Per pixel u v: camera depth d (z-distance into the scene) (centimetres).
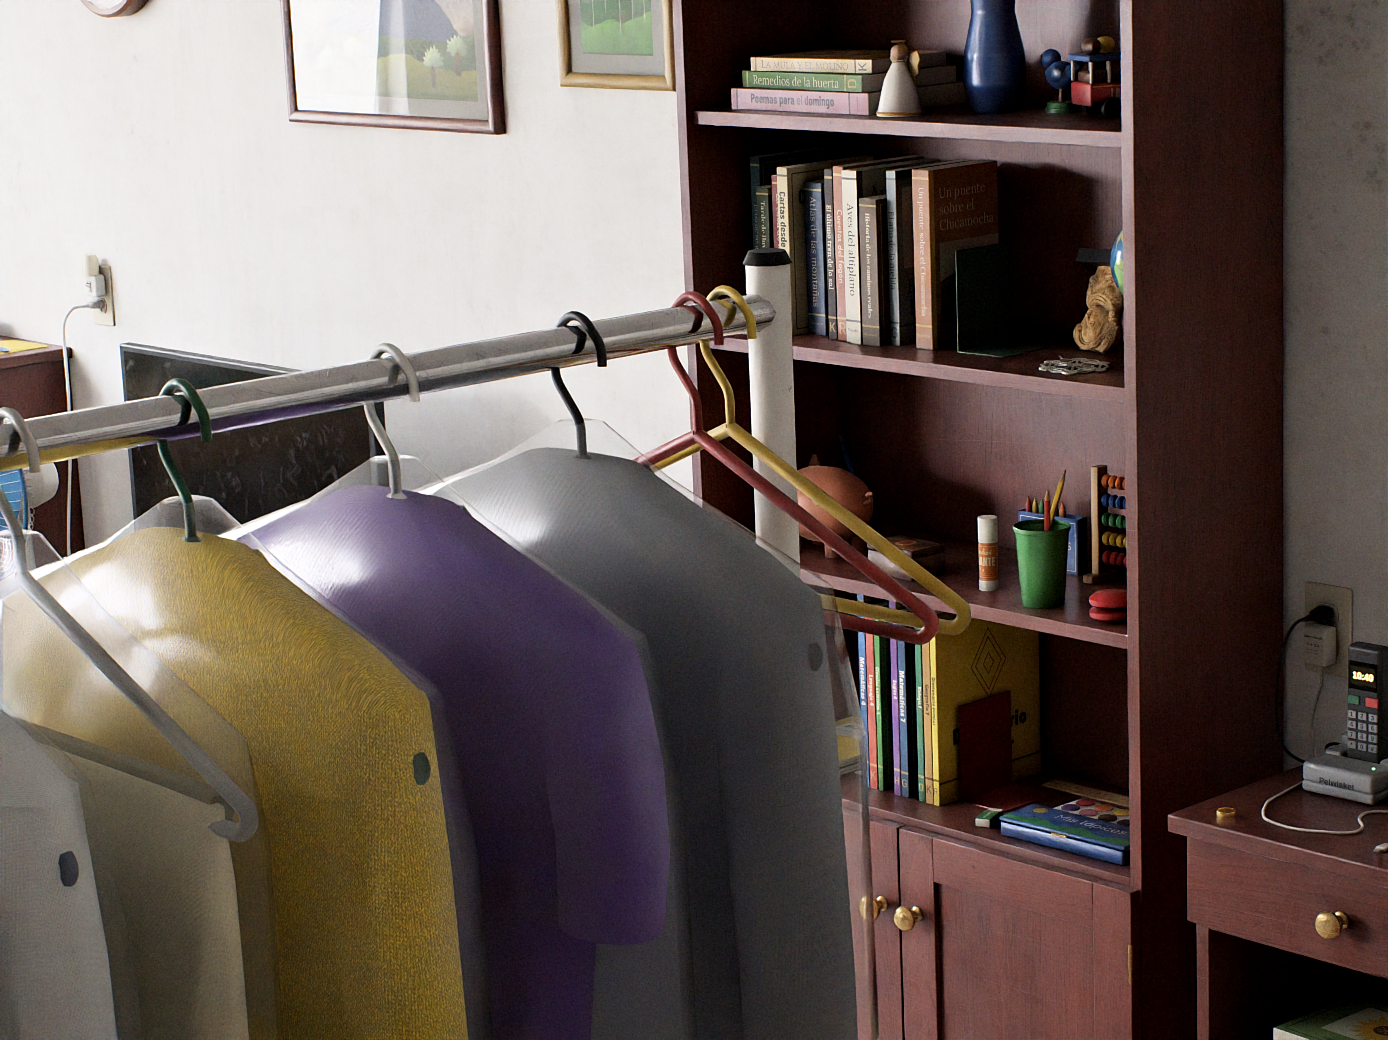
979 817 396.9
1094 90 372.0
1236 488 376.4
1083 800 401.6
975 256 393.6
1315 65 369.9
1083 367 377.5
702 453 420.1
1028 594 384.9
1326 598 382.0
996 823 397.9
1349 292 372.0
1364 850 343.5
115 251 576.1
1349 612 379.7
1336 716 384.7
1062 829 386.4
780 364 195.4
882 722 411.3
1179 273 363.6
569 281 480.0
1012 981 391.6
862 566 183.8
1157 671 370.6
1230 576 377.9
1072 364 379.0
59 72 579.6
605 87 462.8
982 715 408.2
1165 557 368.8
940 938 400.0
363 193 515.6
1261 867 351.9
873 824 404.4
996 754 411.1
